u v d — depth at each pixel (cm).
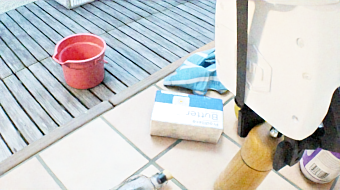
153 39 211.0
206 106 39.2
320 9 11.3
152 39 210.8
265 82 17.0
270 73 15.9
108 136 38.5
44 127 142.3
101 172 34.4
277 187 35.0
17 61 178.0
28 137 136.3
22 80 165.5
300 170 37.2
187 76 45.3
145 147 37.9
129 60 191.7
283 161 22.4
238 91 20.3
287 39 13.4
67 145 36.6
